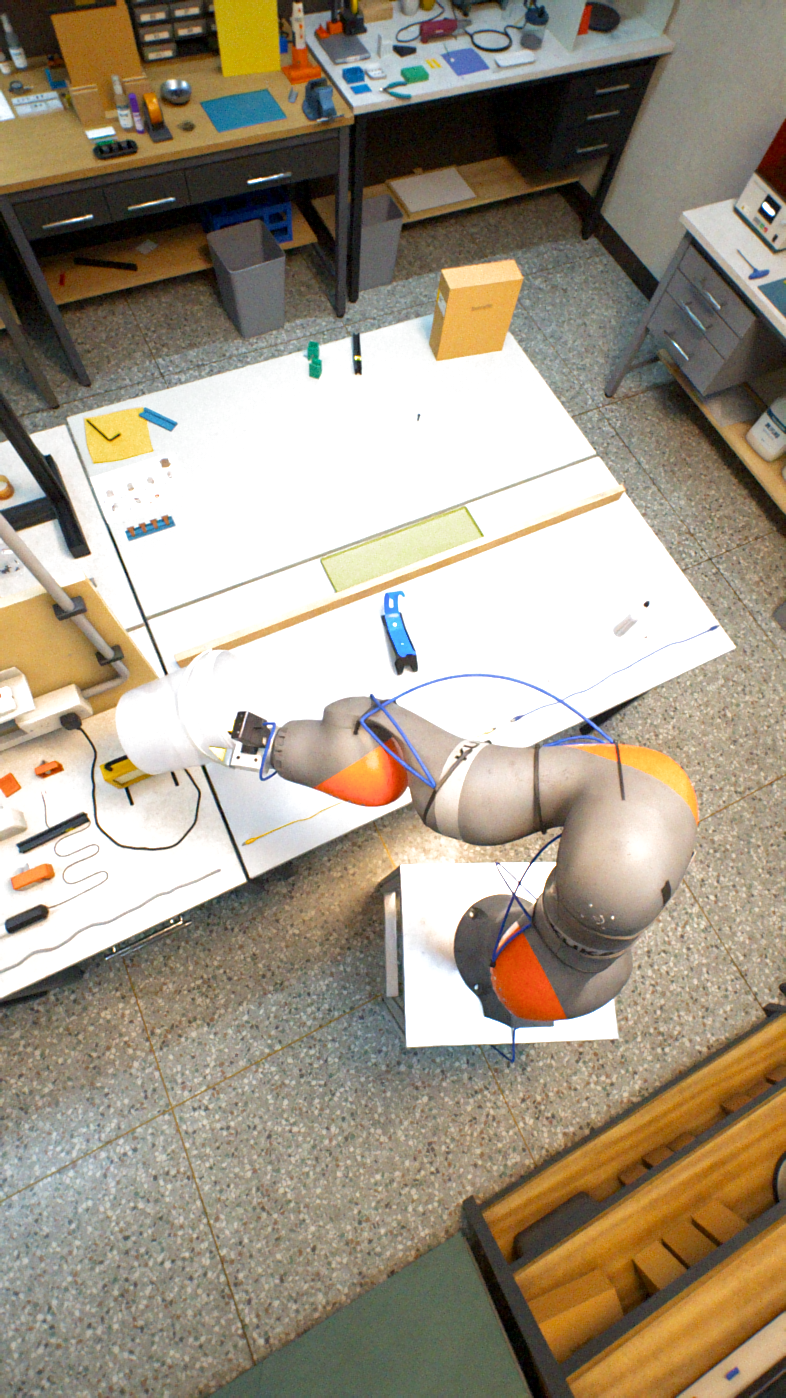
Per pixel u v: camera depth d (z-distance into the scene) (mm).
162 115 1970
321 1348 1425
